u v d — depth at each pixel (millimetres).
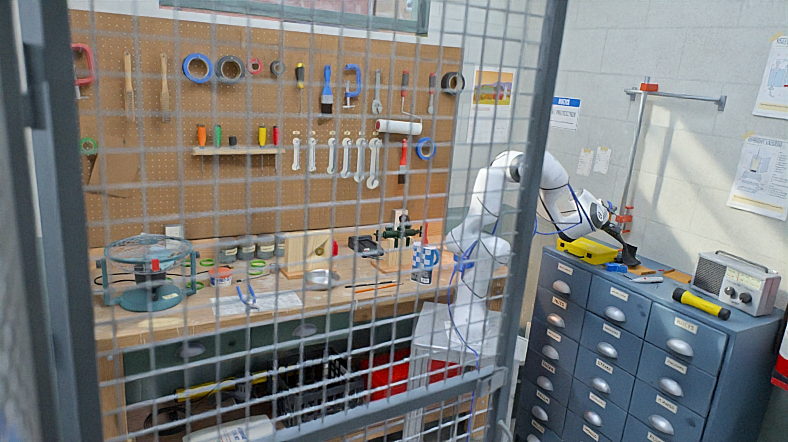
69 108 701
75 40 2052
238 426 2395
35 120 667
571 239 2231
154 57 2193
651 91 2404
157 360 1951
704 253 2148
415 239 3035
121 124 2203
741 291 2007
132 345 1839
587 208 2181
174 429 2381
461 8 2828
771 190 2064
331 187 2727
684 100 2329
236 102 2394
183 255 847
